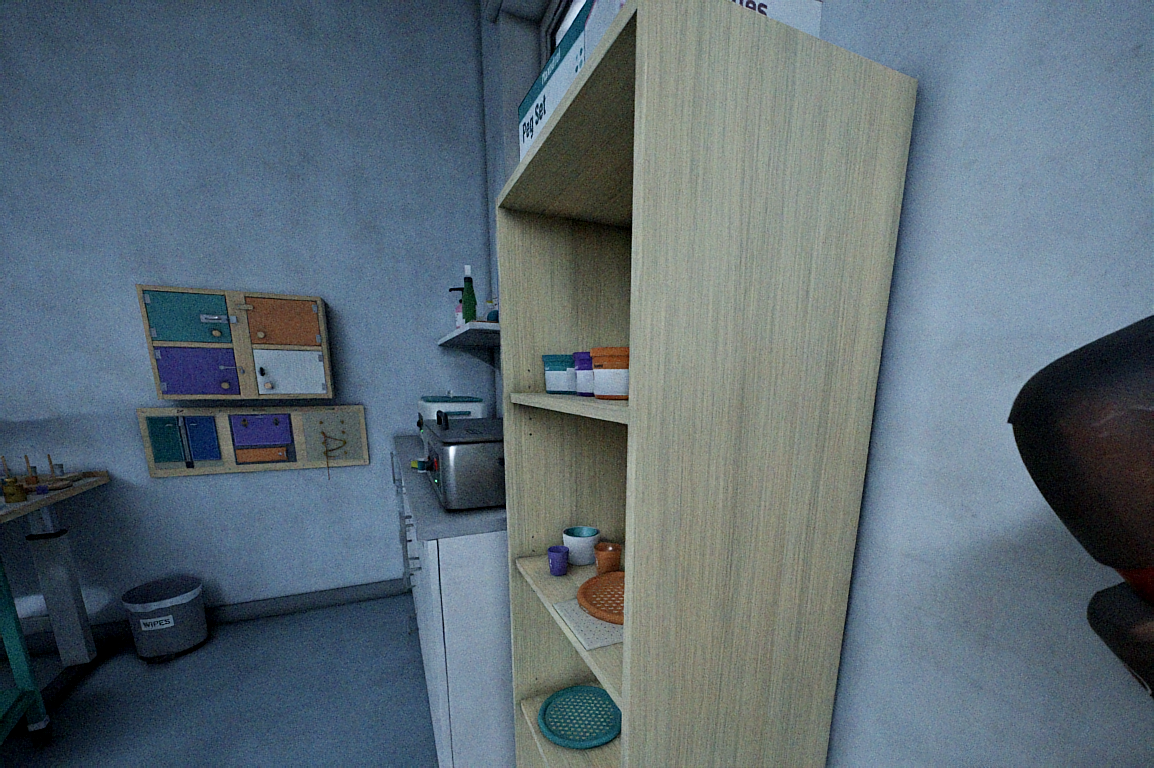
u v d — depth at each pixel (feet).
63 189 5.855
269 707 5.613
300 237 6.927
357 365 7.566
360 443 7.750
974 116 1.579
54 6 5.529
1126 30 1.255
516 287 2.953
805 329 1.700
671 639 1.738
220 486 7.142
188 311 6.207
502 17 6.355
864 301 1.793
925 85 1.706
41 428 6.208
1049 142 1.413
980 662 1.702
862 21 1.894
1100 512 0.743
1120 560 0.762
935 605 1.828
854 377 1.854
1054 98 1.395
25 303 5.919
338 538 7.972
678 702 1.819
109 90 5.845
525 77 6.617
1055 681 1.510
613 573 2.931
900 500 1.919
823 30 2.053
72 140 5.802
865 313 1.808
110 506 6.659
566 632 2.429
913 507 1.873
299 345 7.159
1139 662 0.776
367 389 7.695
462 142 7.537
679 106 1.338
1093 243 1.346
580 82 1.650
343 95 6.798
